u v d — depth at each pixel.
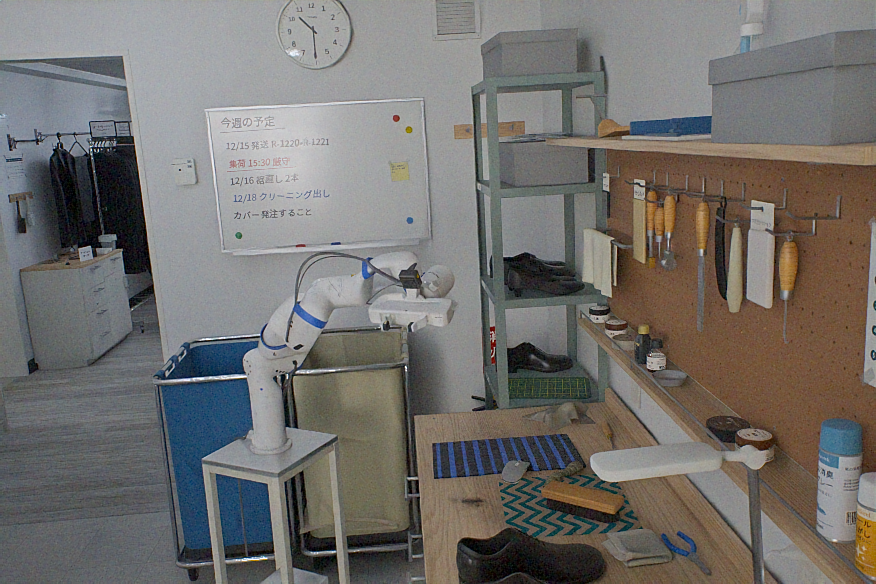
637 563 1.590
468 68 3.378
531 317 3.612
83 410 5.316
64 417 5.200
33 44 3.266
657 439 2.126
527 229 3.530
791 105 0.899
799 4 1.263
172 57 3.304
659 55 1.916
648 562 1.595
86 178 6.805
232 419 2.978
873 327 1.077
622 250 2.257
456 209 3.494
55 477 4.255
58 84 7.183
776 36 1.342
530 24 3.357
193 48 3.302
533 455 2.141
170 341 3.541
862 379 1.115
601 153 2.399
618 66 2.261
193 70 3.319
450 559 1.659
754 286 1.324
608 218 2.384
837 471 1.092
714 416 1.525
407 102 3.380
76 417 5.185
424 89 3.385
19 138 6.370
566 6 2.861
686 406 1.655
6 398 5.681
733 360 1.543
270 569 3.214
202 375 3.518
